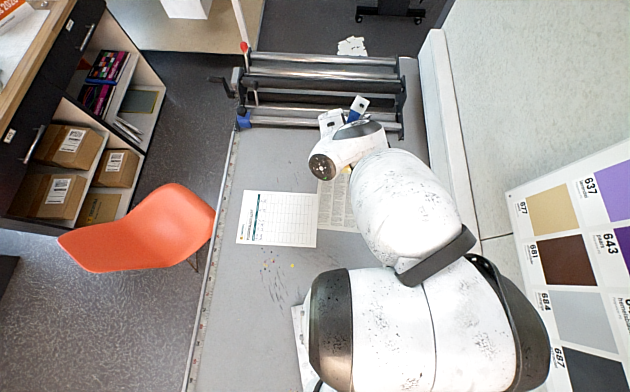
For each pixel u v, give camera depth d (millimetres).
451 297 203
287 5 2607
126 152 1757
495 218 625
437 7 2610
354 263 862
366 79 1017
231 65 2327
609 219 377
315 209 925
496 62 653
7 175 1048
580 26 444
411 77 1141
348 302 206
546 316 468
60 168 1480
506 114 608
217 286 834
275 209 924
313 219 912
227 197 939
